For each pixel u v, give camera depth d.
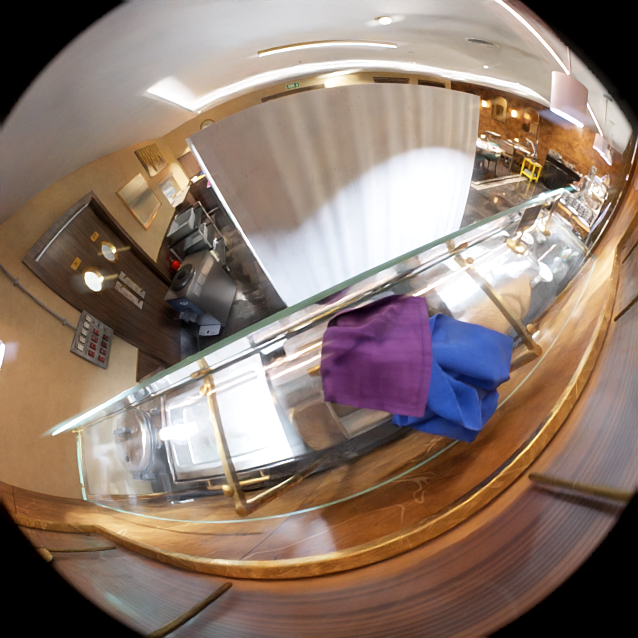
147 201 1.999
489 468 0.127
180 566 0.061
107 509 0.237
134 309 1.438
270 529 0.212
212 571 0.063
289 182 0.657
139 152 1.818
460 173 0.847
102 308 1.049
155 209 2.190
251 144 0.496
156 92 0.860
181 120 2.360
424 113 0.529
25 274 0.338
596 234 0.616
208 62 0.812
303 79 2.923
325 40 0.980
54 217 0.552
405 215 0.976
